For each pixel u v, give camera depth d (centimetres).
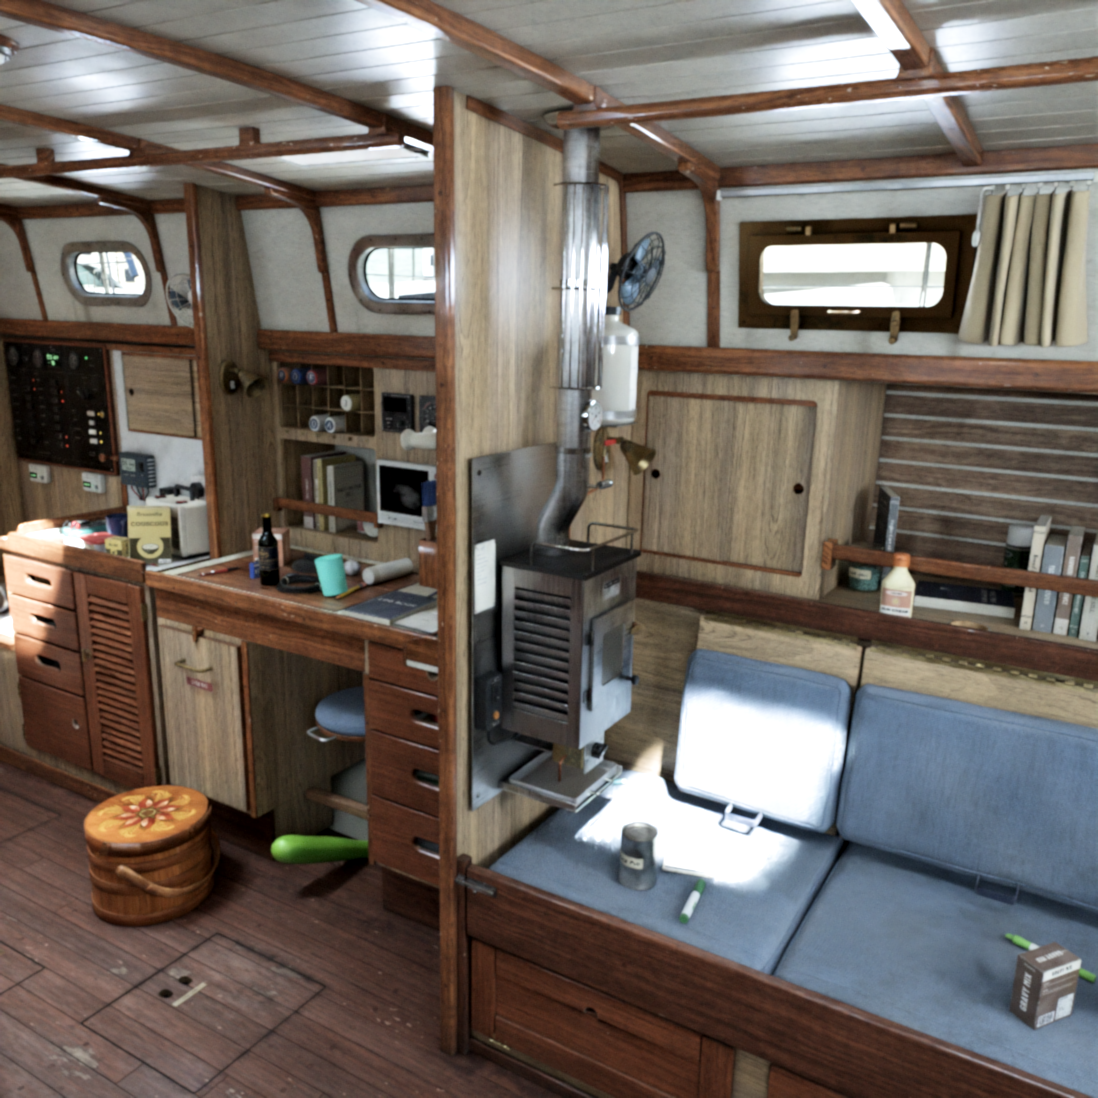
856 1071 160.3
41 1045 209.7
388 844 243.9
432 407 268.6
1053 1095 144.1
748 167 202.7
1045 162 175.4
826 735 203.3
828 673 209.8
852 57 136.9
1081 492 233.1
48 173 236.0
